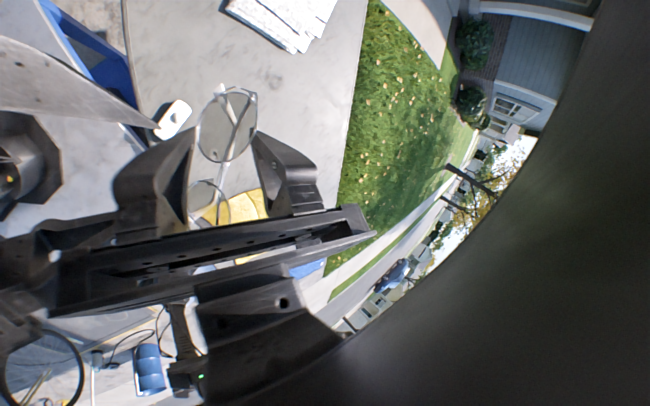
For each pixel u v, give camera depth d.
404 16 0.834
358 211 0.098
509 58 1.400
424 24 1.001
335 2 0.199
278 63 0.266
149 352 0.882
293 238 0.094
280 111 0.355
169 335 1.175
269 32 0.194
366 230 0.094
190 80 0.178
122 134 0.153
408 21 0.896
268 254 0.654
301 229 0.074
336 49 0.314
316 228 0.083
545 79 1.056
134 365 0.644
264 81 0.278
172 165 0.052
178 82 0.165
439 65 1.694
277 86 0.305
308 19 0.201
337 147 0.571
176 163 0.056
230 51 0.189
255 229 0.061
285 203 0.079
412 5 0.758
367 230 0.095
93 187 0.140
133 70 0.095
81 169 0.106
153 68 0.118
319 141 0.502
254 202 0.466
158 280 0.304
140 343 0.868
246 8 0.133
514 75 1.529
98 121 0.102
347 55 0.344
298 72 0.309
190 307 1.268
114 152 0.154
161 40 0.096
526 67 1.235
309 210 0.078
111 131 0.132
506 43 1.247
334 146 0.558
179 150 0.058
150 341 0.975
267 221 0.068
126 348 0.724
